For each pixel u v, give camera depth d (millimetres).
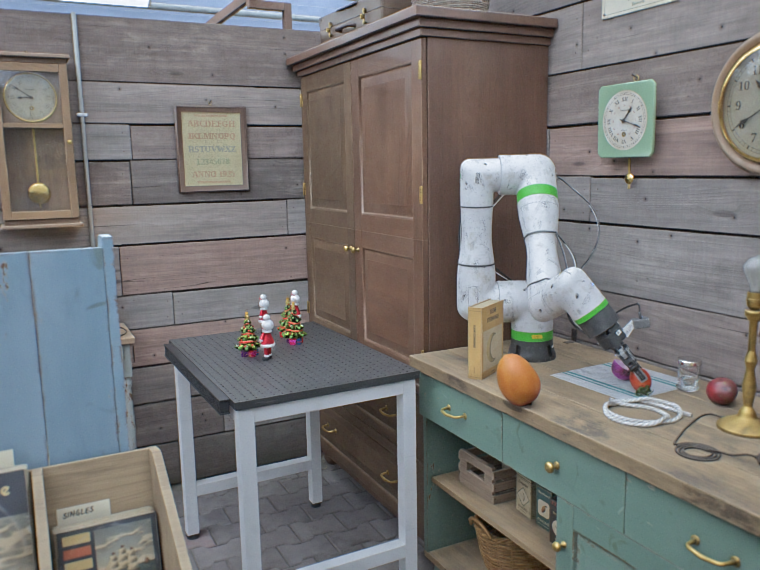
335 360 2384
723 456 1523
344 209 2959
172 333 3198
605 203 2340
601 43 2292
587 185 2406
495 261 2535
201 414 3310
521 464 1914
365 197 2761
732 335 1960
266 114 3258
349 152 2846
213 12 5501
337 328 3122
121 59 2947
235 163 3214
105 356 1440
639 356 2269
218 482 2836
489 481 2237
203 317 3252
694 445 1572
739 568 1335
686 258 2074
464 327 2513
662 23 2074
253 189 3276
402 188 2485
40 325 1377
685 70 2021
